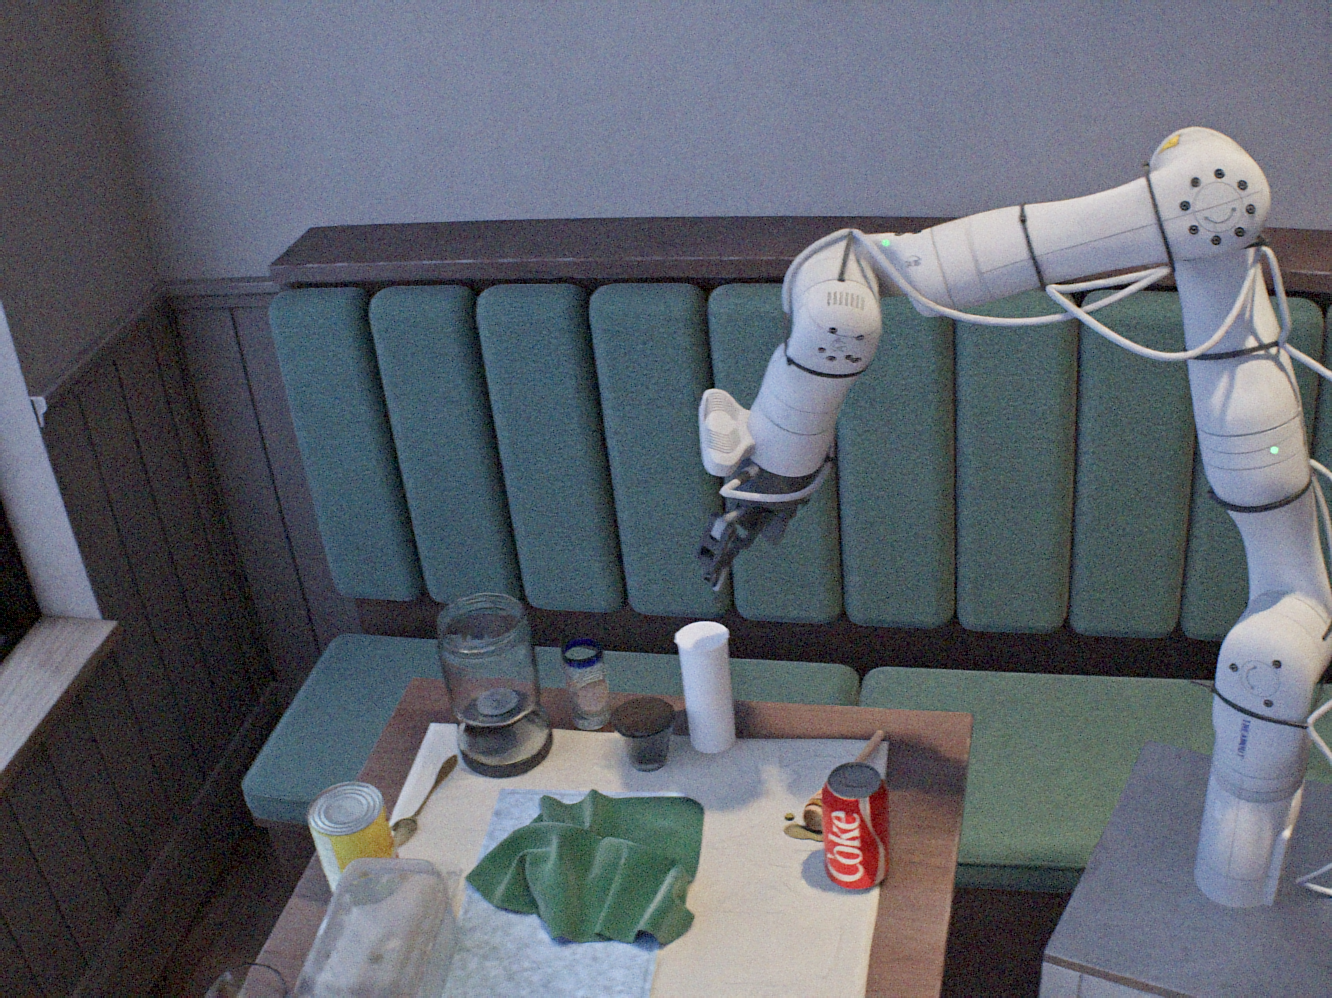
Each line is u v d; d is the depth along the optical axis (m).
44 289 2.086
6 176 1.974
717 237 2.053
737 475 1.326
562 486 2.183
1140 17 1.836
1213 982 1.333
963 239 1.171
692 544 2.187
